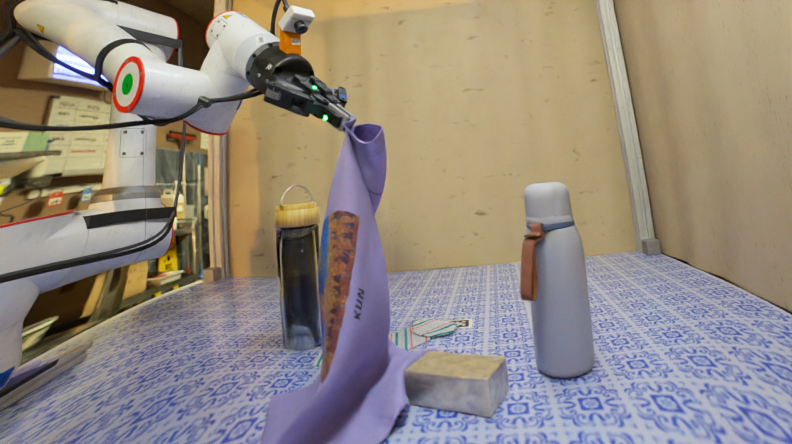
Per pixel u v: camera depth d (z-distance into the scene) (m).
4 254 0.624
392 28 1.315
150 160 0.799
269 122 1.281
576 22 1.261
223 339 0.649
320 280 0.471
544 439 0.347
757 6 0.571
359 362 0.425
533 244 0.460
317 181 1.233
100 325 0.859
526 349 0.549
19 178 2.325
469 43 1.277
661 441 0.346
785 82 0.527
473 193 1.179
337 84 1.286
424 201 1.189
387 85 1.277
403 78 1.273
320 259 0.479
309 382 0.486
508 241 1.147
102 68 0.578
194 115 0.598
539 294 0.476
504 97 1.235
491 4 1.304
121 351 0.685
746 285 0.653
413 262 1.154
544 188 0.502
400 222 1.184
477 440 0.352
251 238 1.211
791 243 0.553
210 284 1.074
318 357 0.559
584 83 1.219
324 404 0.362
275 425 0.392
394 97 1.266
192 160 3.749
